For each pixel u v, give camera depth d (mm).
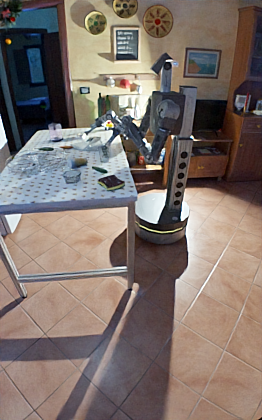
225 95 2674
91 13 2051
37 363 1144
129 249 1320
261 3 2023
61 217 2315
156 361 1158
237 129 2548
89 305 1465
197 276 1651
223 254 1833
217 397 979
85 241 1999
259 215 2288
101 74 2436
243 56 2228
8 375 1077
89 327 1335
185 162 1677
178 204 1899
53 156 1585
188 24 2195
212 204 2482
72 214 2358
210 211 2367
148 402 985
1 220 1951
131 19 2137
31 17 3466
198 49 2331
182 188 1809
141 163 2820
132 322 1361
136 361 1162
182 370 1111
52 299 1503
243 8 1983
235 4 2063
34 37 5886
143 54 2350
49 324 1348
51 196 1107
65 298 1510
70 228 2159
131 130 1489
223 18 2162
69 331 1312
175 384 1052
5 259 1283
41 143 1858
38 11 3503
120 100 2556
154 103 1433
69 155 1595
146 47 2311
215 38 2288
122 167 1398
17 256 1848
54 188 1177
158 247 1921
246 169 2778
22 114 5896
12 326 1326
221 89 2628
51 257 1838
